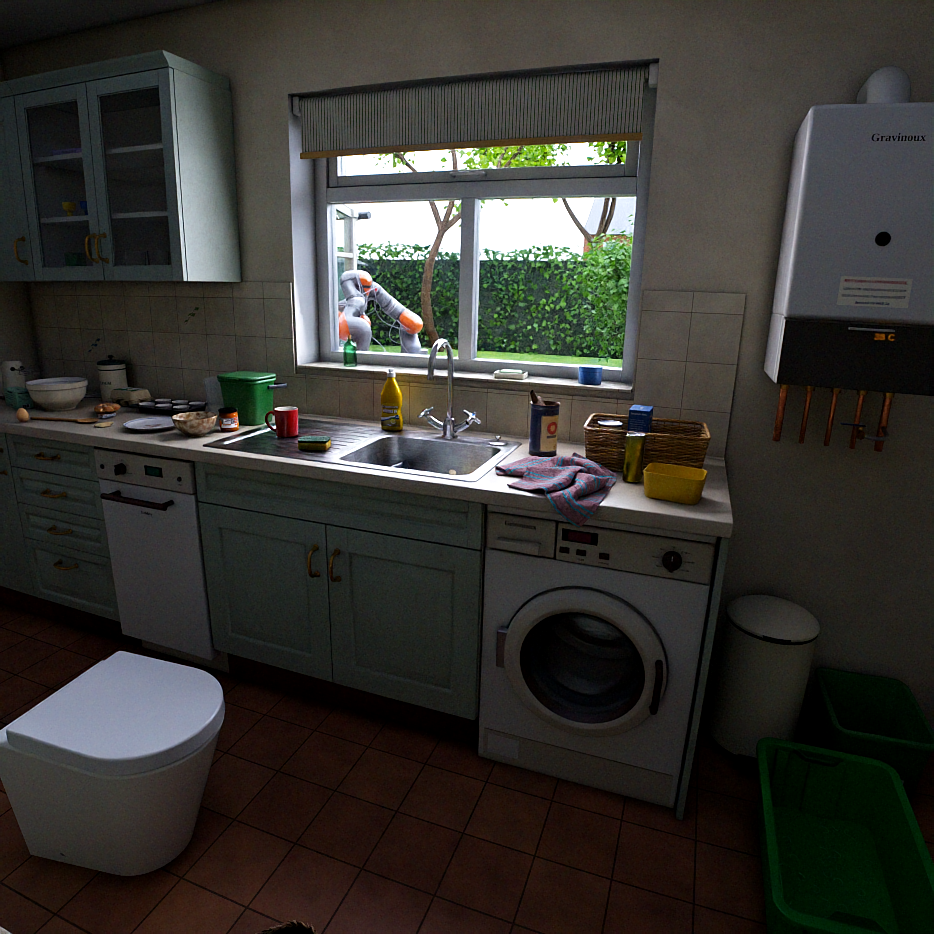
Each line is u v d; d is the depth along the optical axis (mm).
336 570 1906
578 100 1885
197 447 1970
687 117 1777
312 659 2036
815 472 1894
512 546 1664
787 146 1707
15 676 2224
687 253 1870
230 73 2247
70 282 2769
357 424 2332
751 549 2020
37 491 2336
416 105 2062
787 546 1977
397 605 1860
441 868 1535
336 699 2131
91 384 2878
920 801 1744
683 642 1594
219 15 2204
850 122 1402
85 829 1410
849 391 1806
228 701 2147
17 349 2875
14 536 2457
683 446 1716
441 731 2004
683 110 1776
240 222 2388
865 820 1650
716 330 1887
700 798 1769
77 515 2280
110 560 2275
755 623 1814
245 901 1427
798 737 2022
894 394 1707
